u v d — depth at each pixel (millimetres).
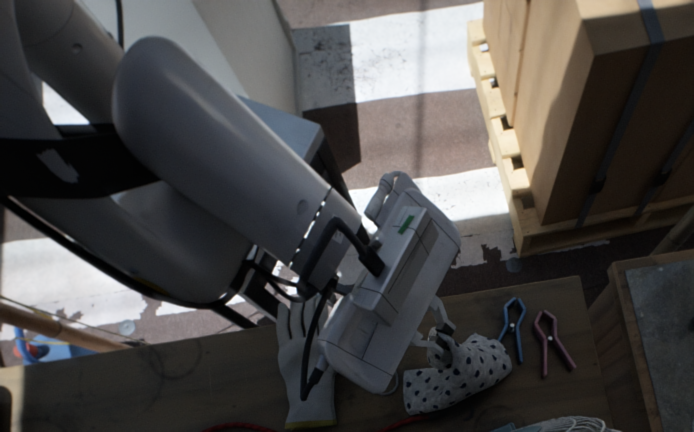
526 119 1018
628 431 460
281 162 192
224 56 823
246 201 191
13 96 135
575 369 438
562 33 725
